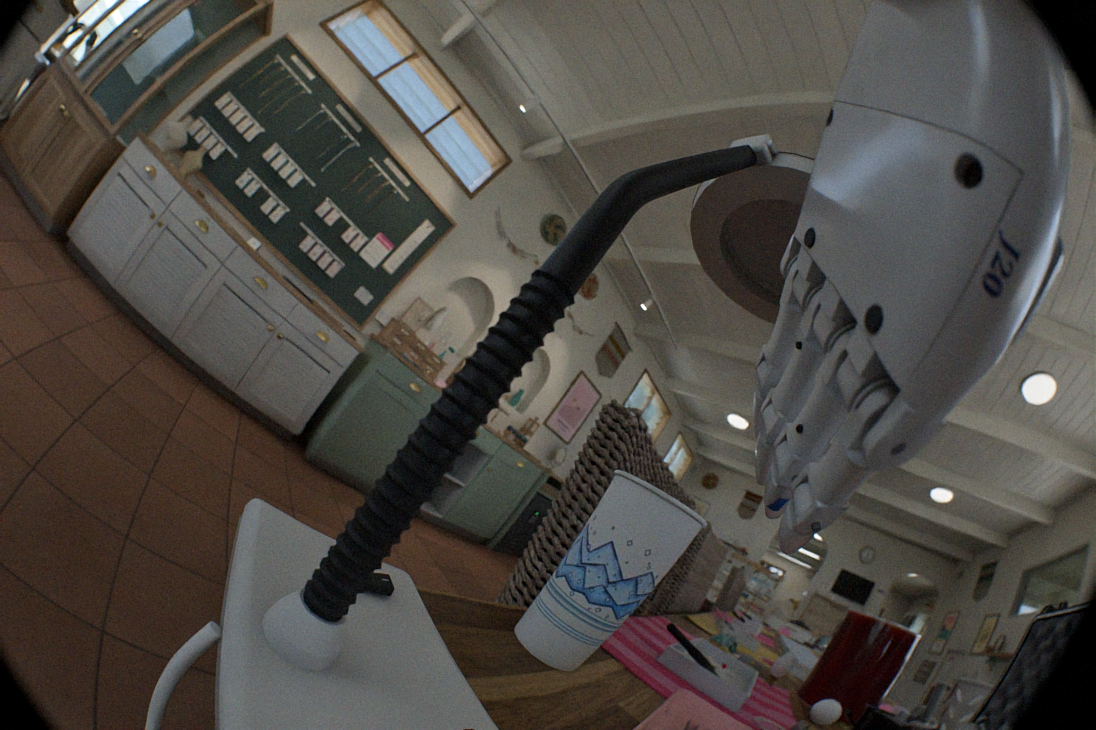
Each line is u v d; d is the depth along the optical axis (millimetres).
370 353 2295
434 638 134
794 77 1133
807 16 817
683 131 1888
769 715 229
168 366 1322
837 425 76
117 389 812
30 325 427
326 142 1897
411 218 2413
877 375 54
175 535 639
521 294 108
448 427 94
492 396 99
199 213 1341
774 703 276
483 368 98
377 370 2106
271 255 1906
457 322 3024
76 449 457
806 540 80
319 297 2175
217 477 1065
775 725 200
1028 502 996
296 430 1968
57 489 318
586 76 1931
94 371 720
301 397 1959
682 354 4259
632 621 447
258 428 1770
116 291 1125
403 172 2282
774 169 163
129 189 1015
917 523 2932
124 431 722
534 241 3132
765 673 445
